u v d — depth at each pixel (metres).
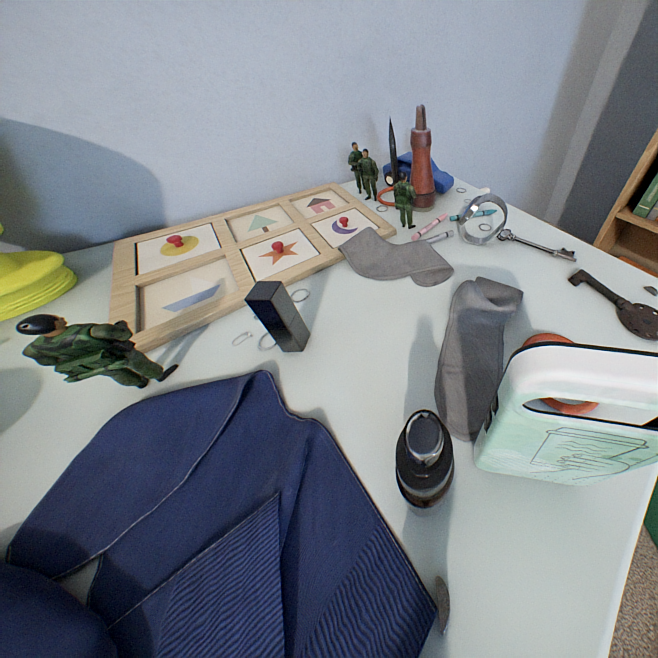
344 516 0.162
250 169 0.431
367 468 0.180
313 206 0.444
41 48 0.287
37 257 0.296
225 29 0.343
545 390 0.086
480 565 0.152
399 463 0.127
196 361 0.237
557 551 0.157
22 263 0.288
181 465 0.180
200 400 0.208
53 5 0.281
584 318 0.281
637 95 0.921
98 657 0.132
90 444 0.190
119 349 0.194
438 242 0.381
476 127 0.722
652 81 0.881
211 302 0.274
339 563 0.150
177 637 0.135
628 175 1.031
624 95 0.947
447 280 0.321
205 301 0.282
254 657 0.130
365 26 0.435
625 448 0.114
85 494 0.175
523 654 0.136
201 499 0.170
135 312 0.265
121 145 0.339
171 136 0.359
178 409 0.203
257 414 0.202
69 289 0.301
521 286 0.316
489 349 0.247
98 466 0.184
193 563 0.149
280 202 0.441
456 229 0.408
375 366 0.235
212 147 0.389
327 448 0.186
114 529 0.162
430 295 0.301
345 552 0.153
